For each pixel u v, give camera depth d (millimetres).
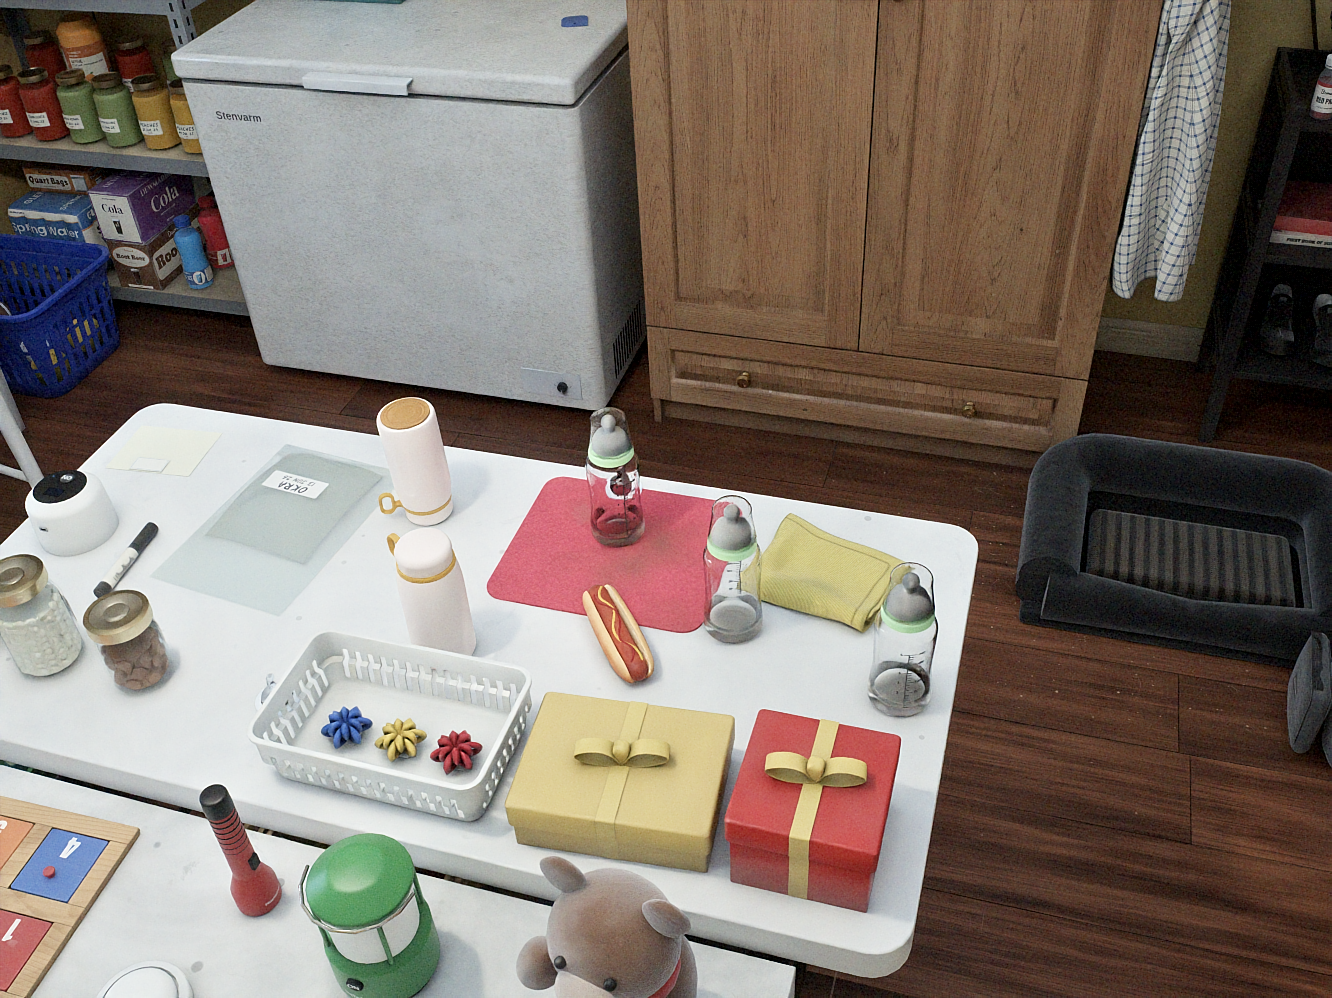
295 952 1199
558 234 2707
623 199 2885
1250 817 2083
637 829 1170
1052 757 2200
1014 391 2653
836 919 1156
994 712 2284
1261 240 2530
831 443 2921
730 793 1271
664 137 2520
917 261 2533
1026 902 1984
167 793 1331
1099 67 2196
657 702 1369
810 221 2546
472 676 1410
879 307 2621
